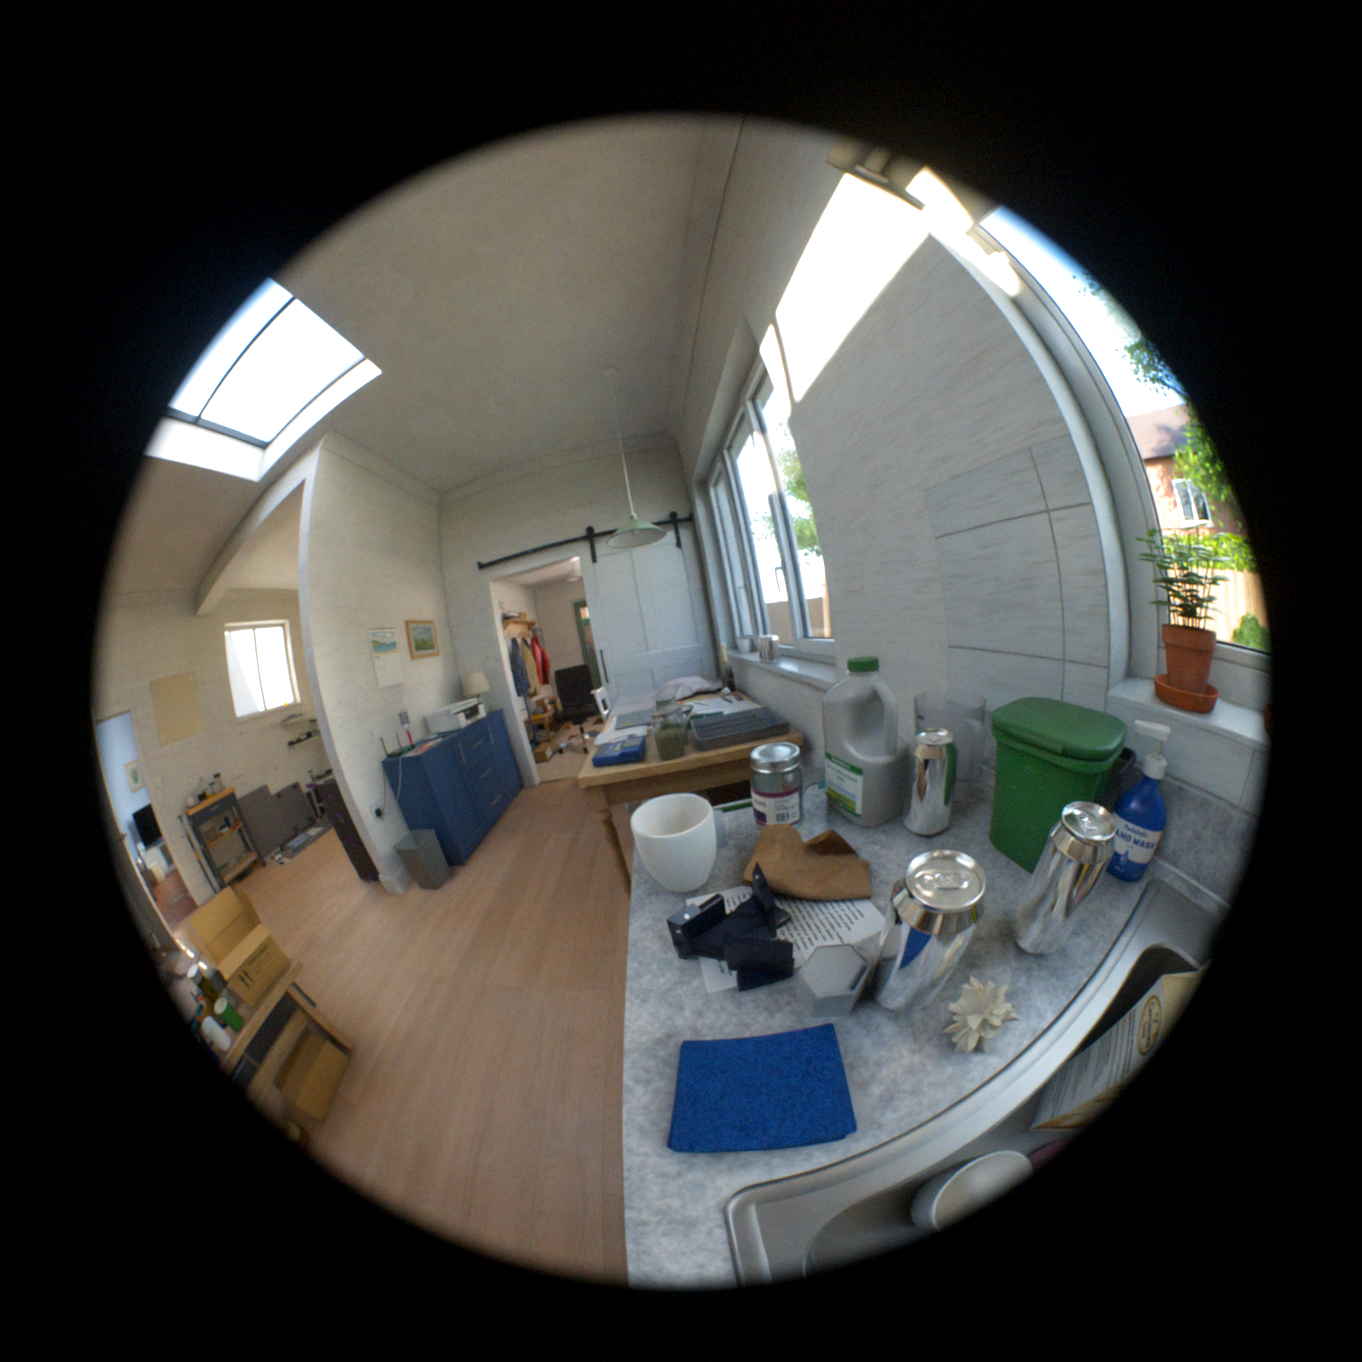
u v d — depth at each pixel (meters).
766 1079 0.113
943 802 0.306
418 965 0.926
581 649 5.612
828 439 0.643
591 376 1.504
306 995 0.411
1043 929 0.112
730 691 2.126
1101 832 0.093
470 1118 0.302
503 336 0.910
